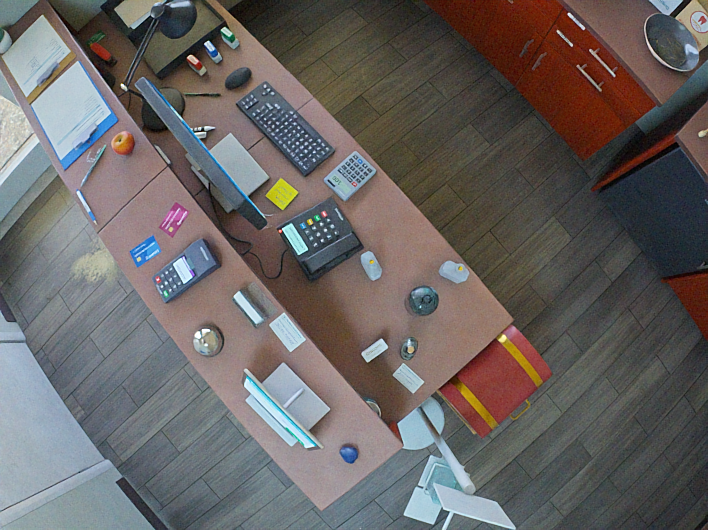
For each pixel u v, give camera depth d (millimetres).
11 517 1426
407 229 1668
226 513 2334
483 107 2467
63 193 2436
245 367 1330
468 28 2290
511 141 2456
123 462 2346
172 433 2359
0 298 2357
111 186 1362
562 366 2385
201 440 2358
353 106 2464
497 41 2181
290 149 1661
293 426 1183
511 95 2472
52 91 1380
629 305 2404
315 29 2494
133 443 2354
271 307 1341
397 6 2505
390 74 2477
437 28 2497
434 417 2356
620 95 1745
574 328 2397
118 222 1355
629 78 1625
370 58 2483
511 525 1004
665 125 2094
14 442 1769
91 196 1360
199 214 1356
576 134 2227
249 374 1151
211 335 1293
